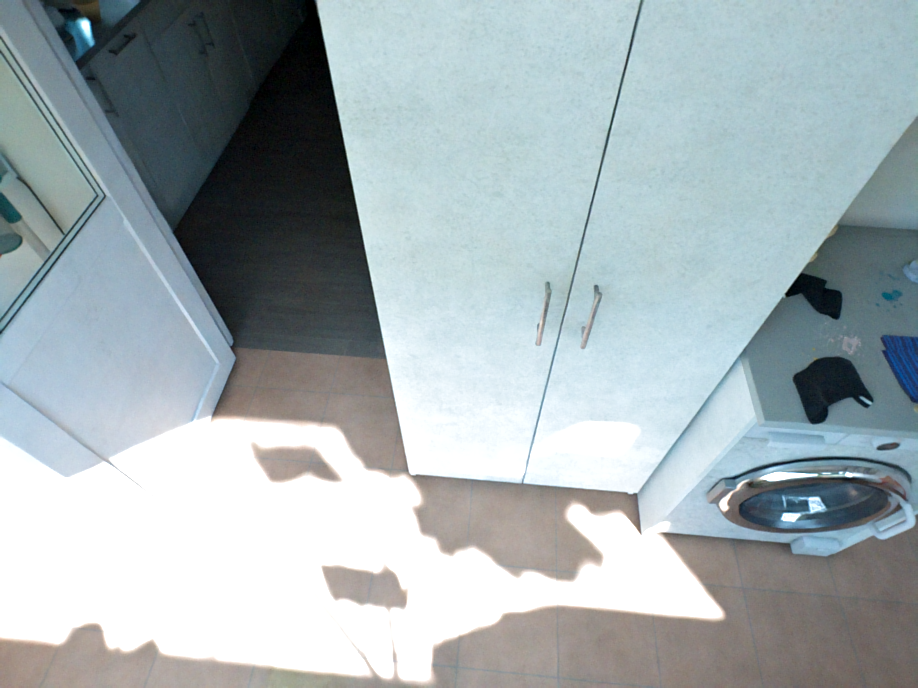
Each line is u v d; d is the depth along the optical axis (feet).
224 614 5.386
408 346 4.055
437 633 5.301
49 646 5.204
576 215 2.915
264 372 7.127
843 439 3.870
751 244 2.973
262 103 11.089
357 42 2.275
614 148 2.571
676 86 2.308
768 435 3.901
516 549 5.789
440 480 6.249
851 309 4.062
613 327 3.661
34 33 3.814
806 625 5.369
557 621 5.373
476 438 5.215
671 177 2.672
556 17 2.130
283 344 7.405
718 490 4.622
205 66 8.927
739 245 2.986
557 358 4.013
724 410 4.089
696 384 4.132
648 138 2.514
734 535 5.745
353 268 8.287
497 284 3.414
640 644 5.257
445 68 2.332
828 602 5.498
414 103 2.474
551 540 5.849
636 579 5.617
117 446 5.065
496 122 2.515
